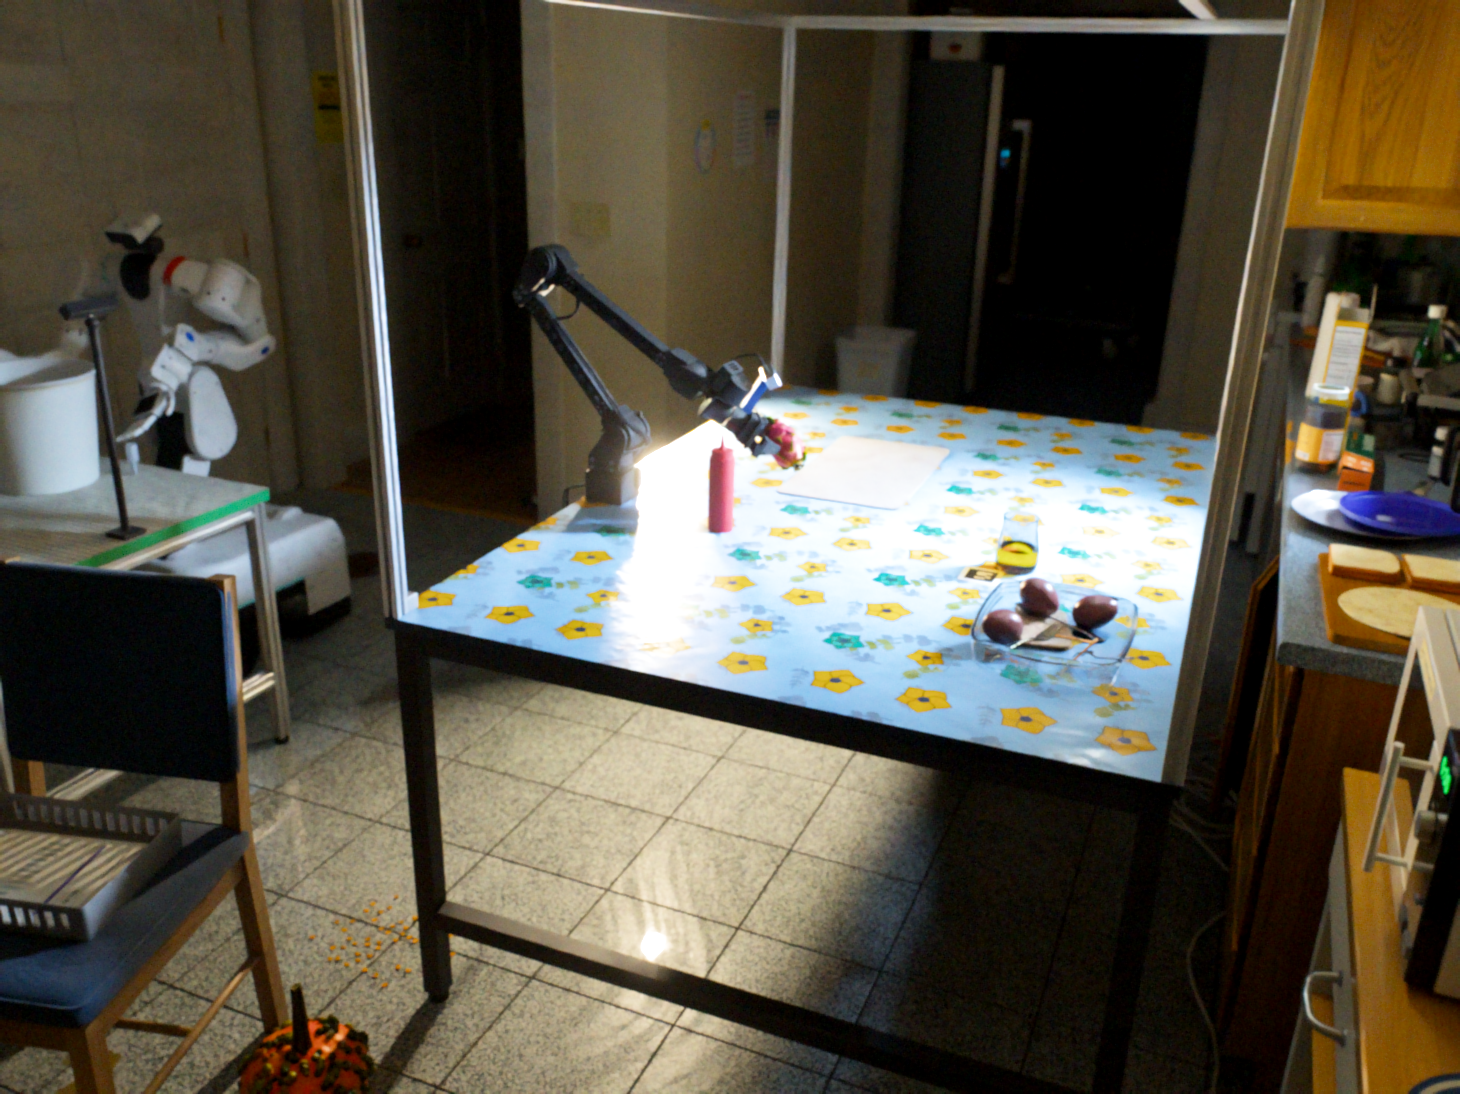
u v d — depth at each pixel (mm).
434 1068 2260
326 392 5200
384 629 4000
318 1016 2376
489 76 6104
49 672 2079
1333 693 1911
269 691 3257
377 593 4268
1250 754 2715
